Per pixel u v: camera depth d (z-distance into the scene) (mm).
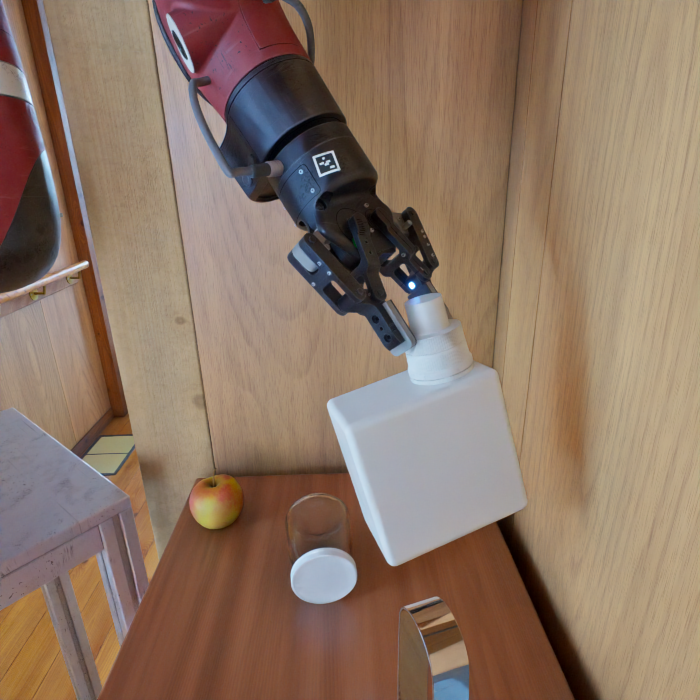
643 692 331
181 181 556
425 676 186
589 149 379
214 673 409
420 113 536
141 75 518
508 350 581
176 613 465
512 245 557
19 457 673
